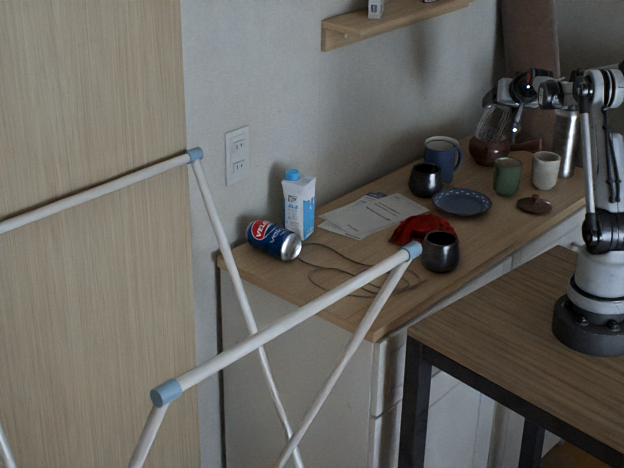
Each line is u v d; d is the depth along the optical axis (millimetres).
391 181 2492
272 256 2129
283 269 2078
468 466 2384
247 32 2019
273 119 2165
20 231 1684
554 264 2043
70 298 1817
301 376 2075
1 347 1731
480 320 1844
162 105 1841
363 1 2275
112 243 1853
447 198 2387
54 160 1692
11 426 1805
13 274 1701
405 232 2200
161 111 1843
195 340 2197
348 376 1972
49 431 1881
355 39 2271
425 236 2075
